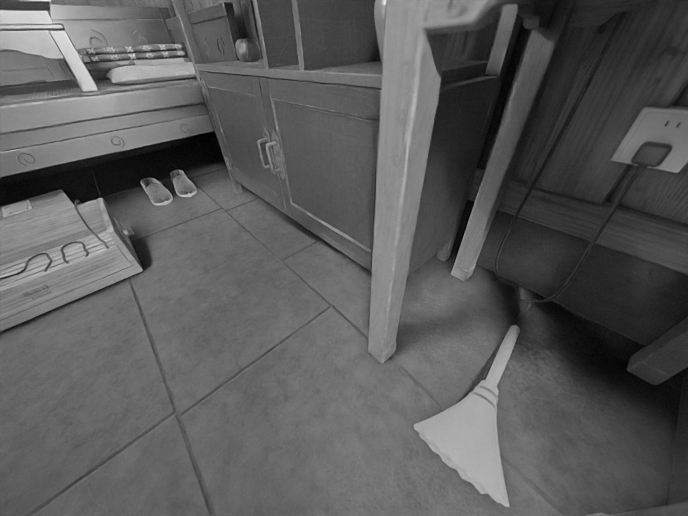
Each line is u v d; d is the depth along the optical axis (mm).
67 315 724
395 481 424
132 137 994
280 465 447
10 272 790
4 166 821
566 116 491
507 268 744
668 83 391
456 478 424
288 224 1040
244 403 526
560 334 617
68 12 1309
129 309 731
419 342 616
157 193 1208
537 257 669
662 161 409
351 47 582
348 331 646
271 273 822
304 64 529
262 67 658
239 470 444
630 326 586
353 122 500
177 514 405
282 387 548
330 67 568
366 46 607
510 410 498
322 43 534
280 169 803
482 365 567
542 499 401
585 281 612
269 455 458
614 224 510
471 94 473
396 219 335
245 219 1084
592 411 491
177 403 532
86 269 734
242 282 796
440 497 407
